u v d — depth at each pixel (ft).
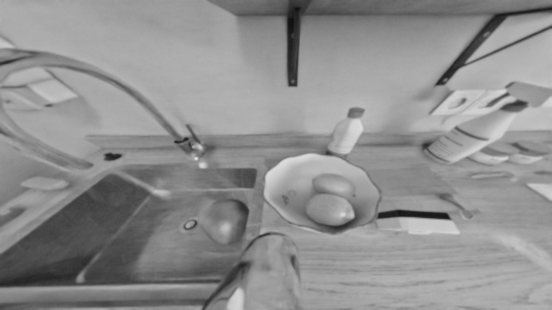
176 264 1.161
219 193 1.704
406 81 1.128
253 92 1.185
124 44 0.901
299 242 0.867
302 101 1.263
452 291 0.694
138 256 1.206
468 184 1.210
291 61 0.985
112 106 1.275
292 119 1.433
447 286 0.708
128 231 1.366
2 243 0.868
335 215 0.734
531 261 0.786
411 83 1.142
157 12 0.784
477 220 0.967
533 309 0.646
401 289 0.701
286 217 0.856
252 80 1.102
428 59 1.000
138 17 0.800
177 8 0.773
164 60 0.979
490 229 0.921
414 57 0.988
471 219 0.973
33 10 0.771
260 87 1.150
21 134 0.508
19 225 0.957
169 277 1.097
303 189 1.139
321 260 0.795
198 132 1.566
